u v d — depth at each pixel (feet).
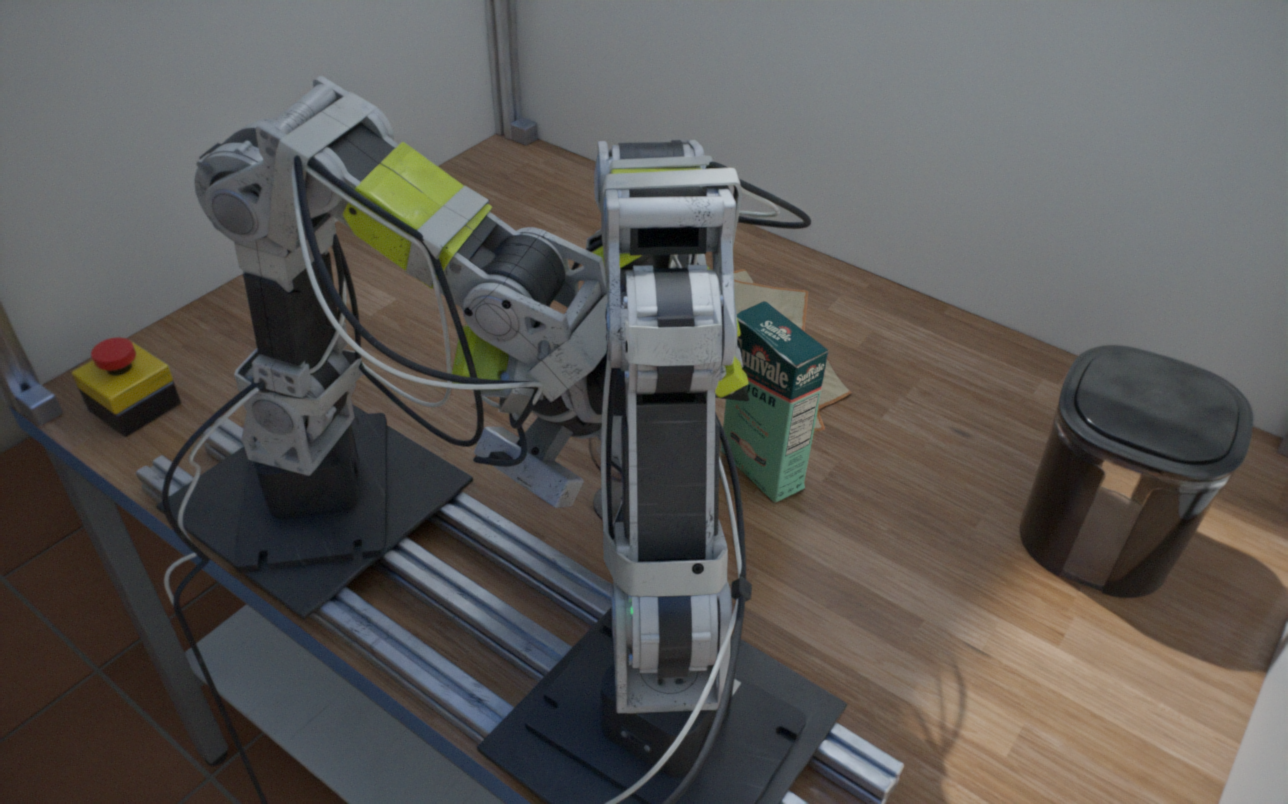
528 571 3.108
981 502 3.441
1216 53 3.171
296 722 4.639
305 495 3.095
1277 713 2.540
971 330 4.106
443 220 2.359
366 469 3.295
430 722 2.821
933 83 3.768
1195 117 3.302
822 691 2.773
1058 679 2.953
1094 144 3.538
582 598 3.006
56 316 3.715
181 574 6.152
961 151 3.843
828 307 4.199
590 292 2.495
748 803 2.511
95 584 6.088
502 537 3.166
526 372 2.448
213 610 5.969
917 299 4.248
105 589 6.064
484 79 4.962
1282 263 3.378
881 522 3.370
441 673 2.827
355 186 2.308
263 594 3.120
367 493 3.220
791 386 3.093
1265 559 3.284
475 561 3.225
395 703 2.882
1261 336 3.544
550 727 2.649
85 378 3.542
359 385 3.809
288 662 4.863
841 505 3.421
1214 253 3.491
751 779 2.556
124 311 3.926
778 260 4.433
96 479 3.518
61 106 3.423
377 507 3.179
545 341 2.513
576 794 2.551
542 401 2.557
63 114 3.439
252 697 4.726
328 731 4.609
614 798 2.308
